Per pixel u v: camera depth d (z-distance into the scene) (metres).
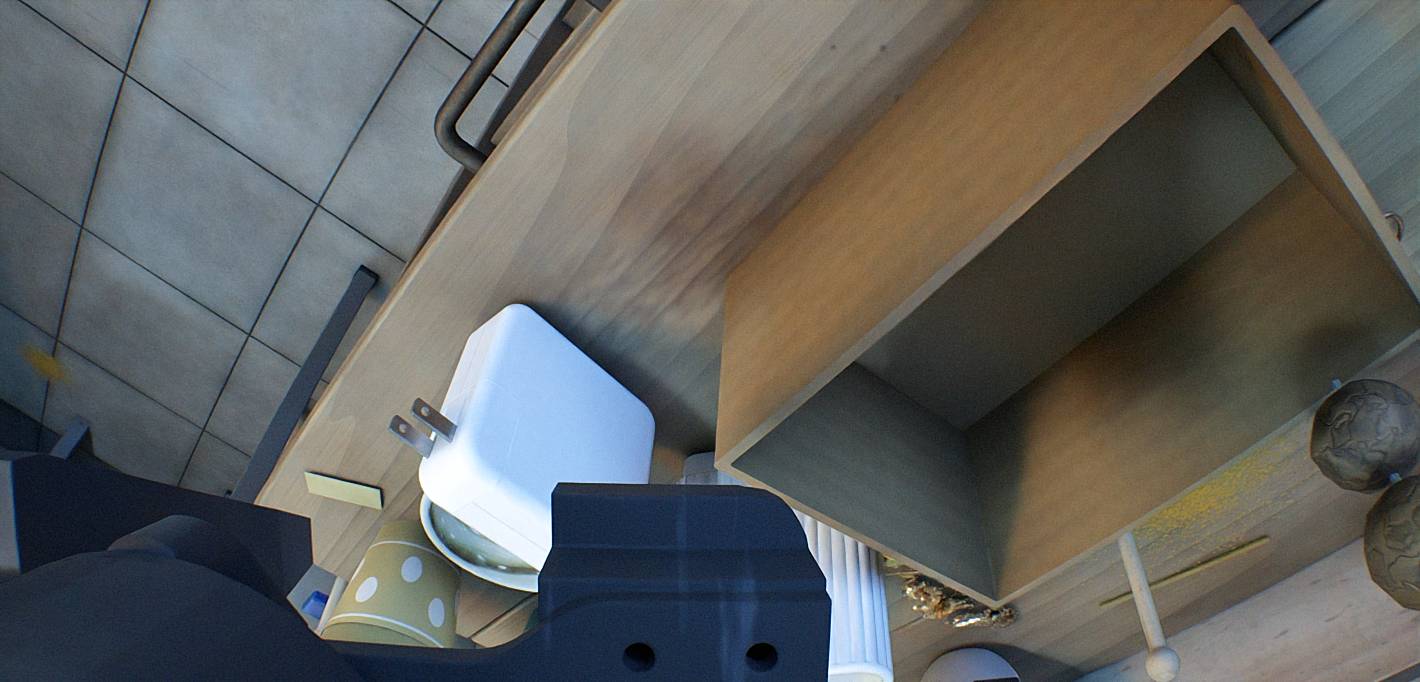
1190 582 0.412
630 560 0.085
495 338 0.279
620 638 0.076
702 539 0.090
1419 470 0.349
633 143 0.259
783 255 0.258
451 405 0.266
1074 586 0.414
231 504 0.131
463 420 0.250
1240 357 0.232
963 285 0.283
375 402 0.343
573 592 0.078
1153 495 0.237
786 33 0.233
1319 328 0.212
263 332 1.499
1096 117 0.158
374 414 0.348
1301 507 0.368
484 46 0.328
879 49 0.234
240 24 1.094
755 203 0.271
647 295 0.298
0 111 1.183
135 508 0.107
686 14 0.230
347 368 0.331
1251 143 0.239
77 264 1.406
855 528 0.245
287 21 1.092
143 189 1.289
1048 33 0.189
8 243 1.377
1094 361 0.287
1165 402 0.250
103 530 0.100
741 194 0.269
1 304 1.490
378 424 0.352
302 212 1.313
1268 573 0.408
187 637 0.053
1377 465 0.163
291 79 1.153
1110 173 0.250
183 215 1.323
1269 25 0.218
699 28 0.233
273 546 0.143
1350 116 0.234
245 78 1.152
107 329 1.519
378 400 0.342
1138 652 0.468
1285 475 0.352
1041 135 0.172
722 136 0.256
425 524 0.356
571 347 0.306
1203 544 0.389
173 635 0.053
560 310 0.304
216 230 1.343
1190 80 0.227
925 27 0.229
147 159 1.248
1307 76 0.227
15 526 0.084
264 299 1.444
